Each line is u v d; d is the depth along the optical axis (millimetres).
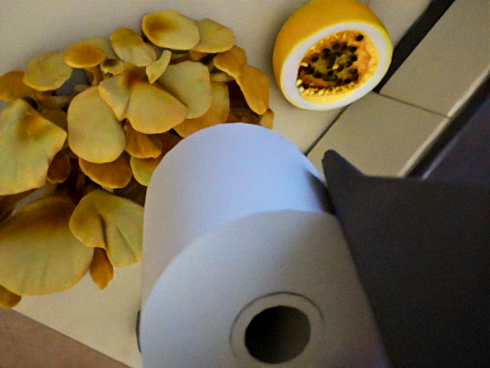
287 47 304
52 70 260
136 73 269
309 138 378
